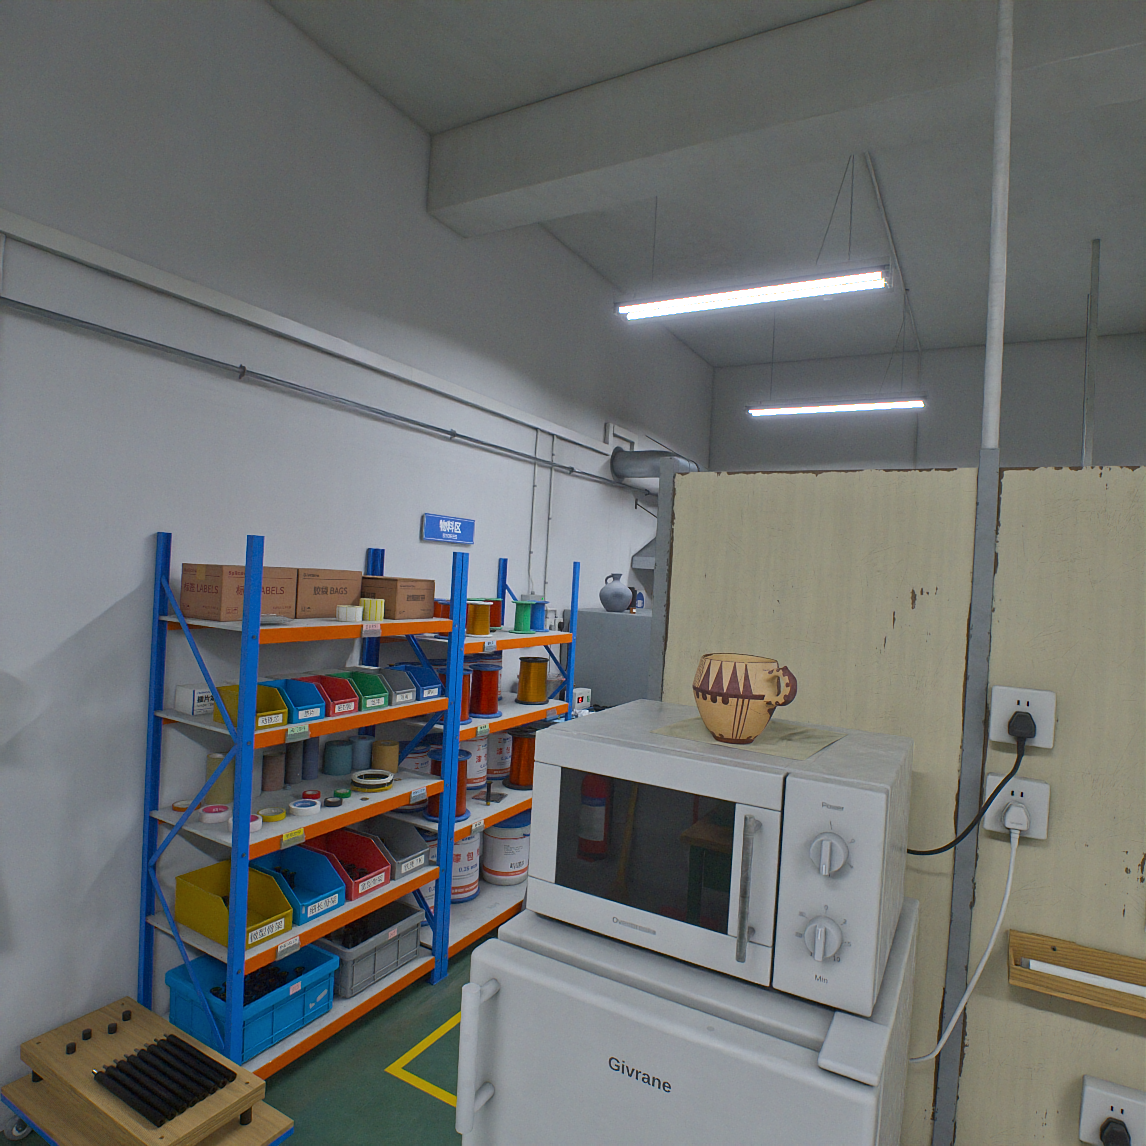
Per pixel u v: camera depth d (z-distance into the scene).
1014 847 1.089
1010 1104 1.123
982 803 1.158
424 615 2.969
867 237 4.229
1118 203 3.656
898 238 4.214
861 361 6.401
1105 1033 1.066
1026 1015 1.118
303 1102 2.281
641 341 5.616
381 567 3.309
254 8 2.603
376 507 3.281
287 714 2.332
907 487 1.227
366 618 2.700
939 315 5.357
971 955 1.158
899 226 4.072
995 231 1.168
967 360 5.987
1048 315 5.206
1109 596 1.083
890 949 0.987
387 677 2.936
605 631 4.603
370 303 3.184
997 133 1.169
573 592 3.874
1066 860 1.099
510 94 3.124
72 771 2.210
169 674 2.471
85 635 2.227
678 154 2.861
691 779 0.908
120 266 2.221
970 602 1.176
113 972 2.340
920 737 1.206
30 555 2.083
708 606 1.394
